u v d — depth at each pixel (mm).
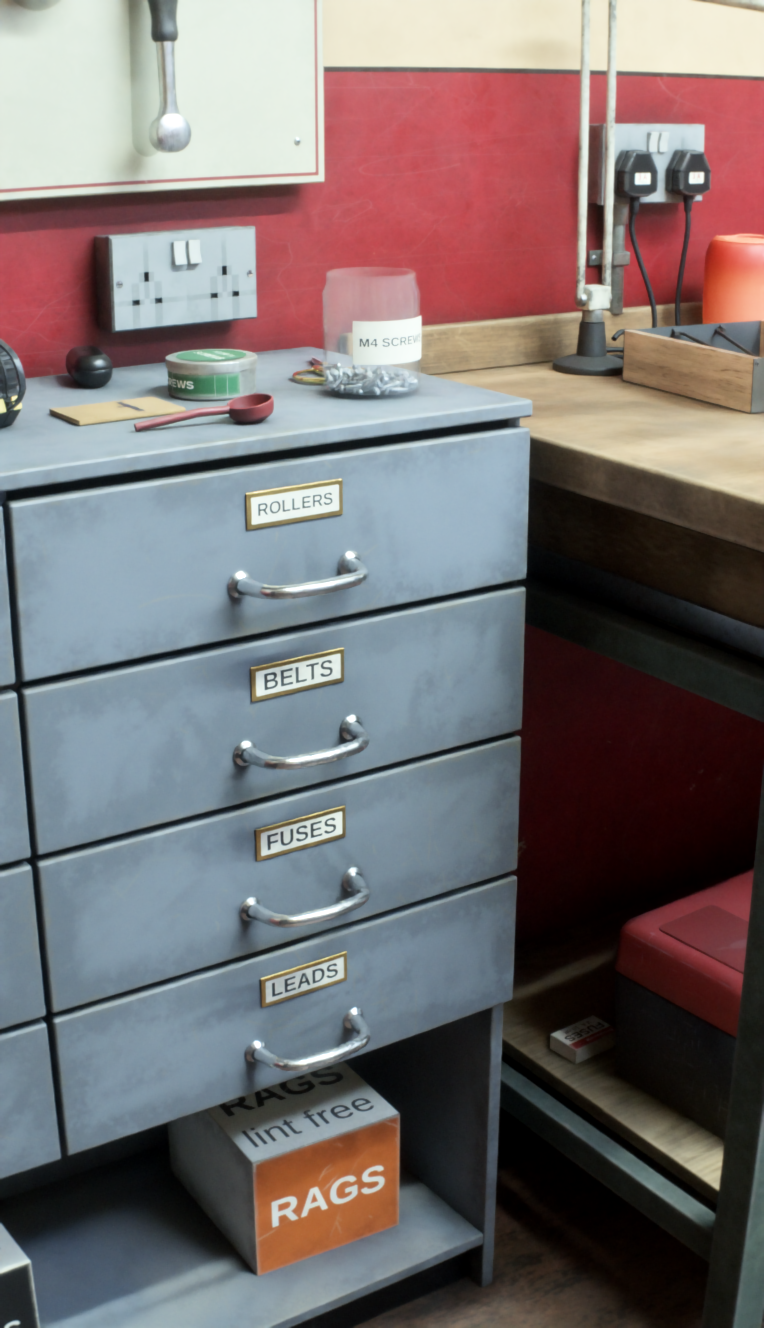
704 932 1601
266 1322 1515
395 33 1568
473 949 1490
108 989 1282
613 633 1430
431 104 1613
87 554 1167
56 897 1232
